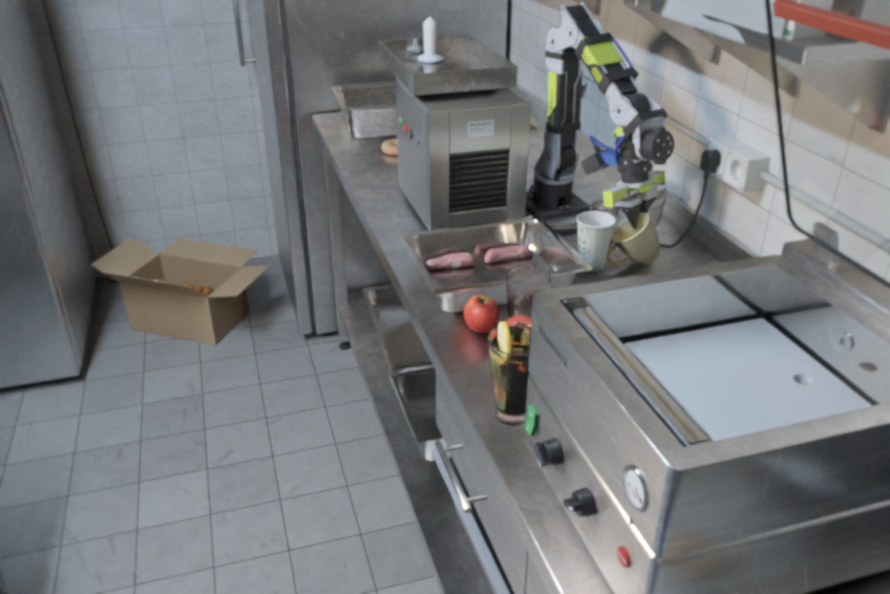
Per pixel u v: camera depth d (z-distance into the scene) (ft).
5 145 7.774
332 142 7.783
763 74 4.651
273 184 10.510
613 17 6.700
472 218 5.916
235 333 10.240
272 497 7.702
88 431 8.551
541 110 8.230
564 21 5.498
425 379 7.882
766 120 5.049
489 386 4.335
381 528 7.360
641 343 3.599
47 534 7.290
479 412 4.139
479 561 6.136
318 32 8.238
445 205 5.796
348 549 7.142
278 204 10.146
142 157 10.856
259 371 9.515
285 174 8.875
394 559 7.044
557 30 5.567
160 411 8.850
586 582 3.197
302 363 9.660
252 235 11.878
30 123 8.652
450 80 5.690
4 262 8.319
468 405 4.190
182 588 6.769
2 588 6.546
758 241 5.302
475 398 4.242
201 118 10.836
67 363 9.080
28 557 7.058
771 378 3.368
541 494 3.624
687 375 3.386
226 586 6.788
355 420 8.719
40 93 9.418
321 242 9.410
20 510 7.549
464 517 5.932
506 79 5.812
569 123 5.918
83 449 8.301
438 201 5.763
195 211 11.442
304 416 8.778
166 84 10.492
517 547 3.767
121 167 10.838
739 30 3.870
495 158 5.780
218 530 7.335
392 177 6.987
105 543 7.199
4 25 8.155
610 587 3.175
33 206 8.207
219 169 11.249
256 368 9.568
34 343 8.847
